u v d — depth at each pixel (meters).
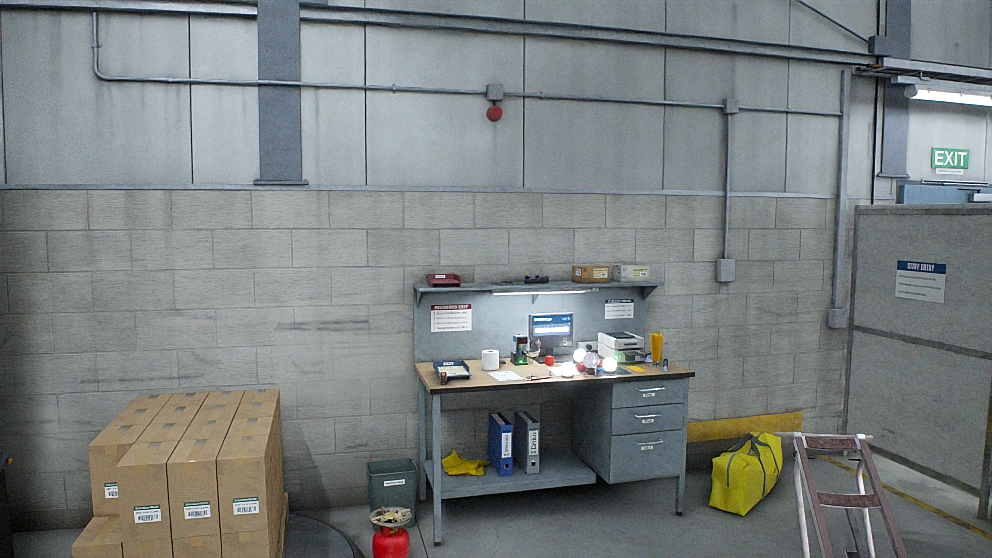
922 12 4.944
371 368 4.131
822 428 5.060
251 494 2.677
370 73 3.960
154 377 3.812
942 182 5.102
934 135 5.078
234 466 2.650
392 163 4.045
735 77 4.580
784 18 4.637
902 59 4.912
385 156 4.030
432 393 3.544
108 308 3.714
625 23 4.337
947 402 4.147
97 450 2.762
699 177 4.581
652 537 3.772
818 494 2.705
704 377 4.743
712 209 4.630
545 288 4.088
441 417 4.276
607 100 4.333
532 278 4.342
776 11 4.615
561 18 4.225
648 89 4.422
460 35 4.073
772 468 4.298
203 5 3.685
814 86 4.751
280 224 3.913
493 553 3.594
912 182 5.062
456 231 4.185
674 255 4.588
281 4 3.778
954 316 4.091
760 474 4.123
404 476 3.834
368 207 4.033
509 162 4.229
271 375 3.982
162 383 3.827
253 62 3.787
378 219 4.056
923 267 4.312
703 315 4.692
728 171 4.602
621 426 3.870
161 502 2.587
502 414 4.379
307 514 4.049
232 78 3.767
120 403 3.777
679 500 4.036
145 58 3.639
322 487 4.123
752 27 4.578
